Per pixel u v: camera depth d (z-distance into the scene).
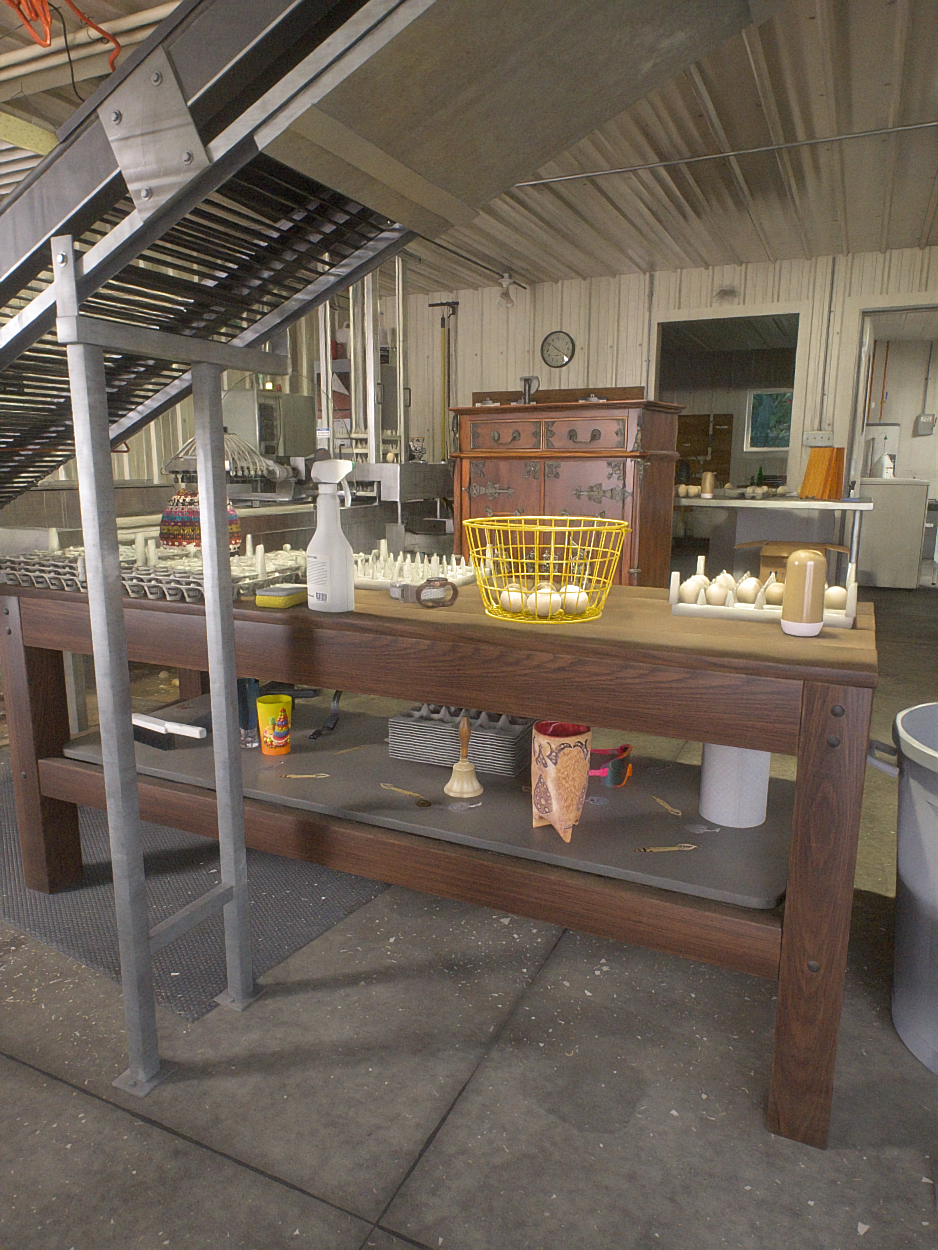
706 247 5.368
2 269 1.189
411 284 6.522
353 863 1.558
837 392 5.661
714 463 10.315
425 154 1.123
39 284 4.366
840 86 3.079
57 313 1.147
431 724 1.773
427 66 0.953
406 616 1.496
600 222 4.820
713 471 10.337
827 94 3.110
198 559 1.909
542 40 0.987
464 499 3.988
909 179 4.076
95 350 1.166
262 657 1.560
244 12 0.950
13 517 3.007
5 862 2.135
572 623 1.438
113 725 1.256
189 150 1.008
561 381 6.493
